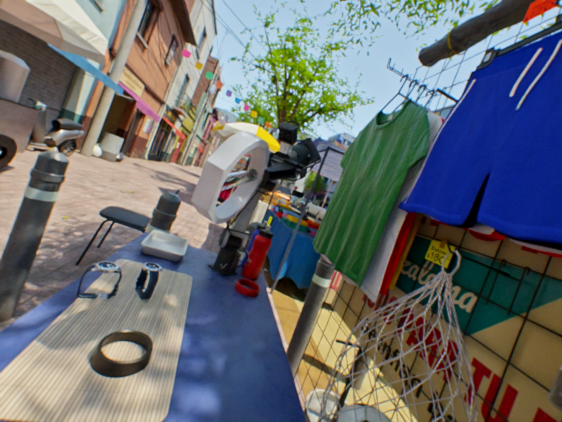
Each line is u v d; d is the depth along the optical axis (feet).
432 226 2.854
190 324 2.027
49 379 1.242
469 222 1.977
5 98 11.828
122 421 1.180
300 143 2.282
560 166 1.433
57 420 1.097
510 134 1.752
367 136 3.745
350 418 1.891
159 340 1.726
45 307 1.664
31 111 12.629
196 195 1.351
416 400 2.330
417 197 2.352
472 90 2.269
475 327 2.092
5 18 11.762
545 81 1.711
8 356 1.289
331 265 5.624
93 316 1.718
